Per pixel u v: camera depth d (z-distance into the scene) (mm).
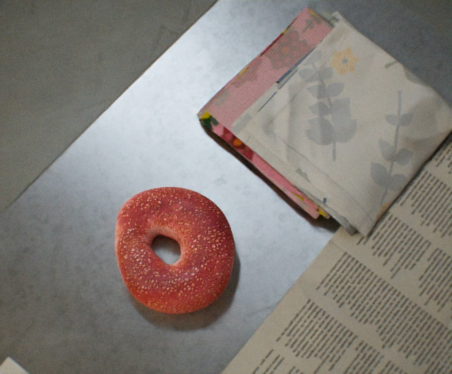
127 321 626
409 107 655
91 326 625
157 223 630
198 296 608
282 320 624
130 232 626
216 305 629
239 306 629
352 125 657
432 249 641
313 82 670
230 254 620
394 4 713
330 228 648
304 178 644
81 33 1689
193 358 616
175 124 678
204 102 684
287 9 712
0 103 1640
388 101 659
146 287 609
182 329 623
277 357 615
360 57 672
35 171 1591
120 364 615
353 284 632
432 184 658
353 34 676
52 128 1620
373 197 643
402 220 649
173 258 641
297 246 643
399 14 710
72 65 1665
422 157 658
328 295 630
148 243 630
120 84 1650
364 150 648
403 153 652
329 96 666
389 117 655
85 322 626
